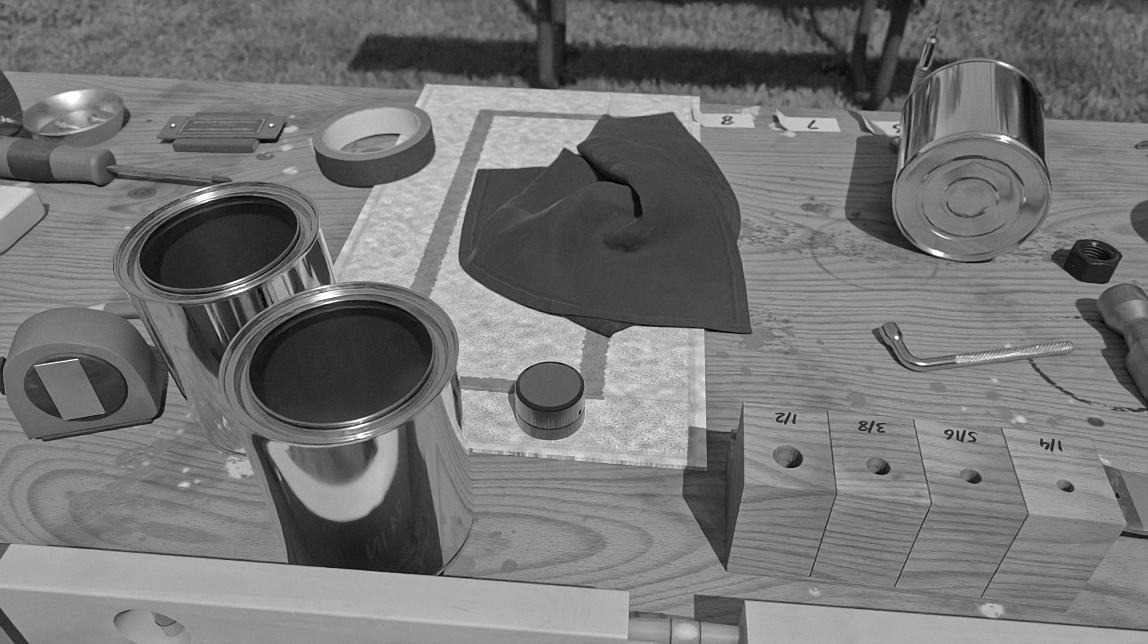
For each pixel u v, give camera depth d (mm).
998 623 351
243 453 482
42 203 662
